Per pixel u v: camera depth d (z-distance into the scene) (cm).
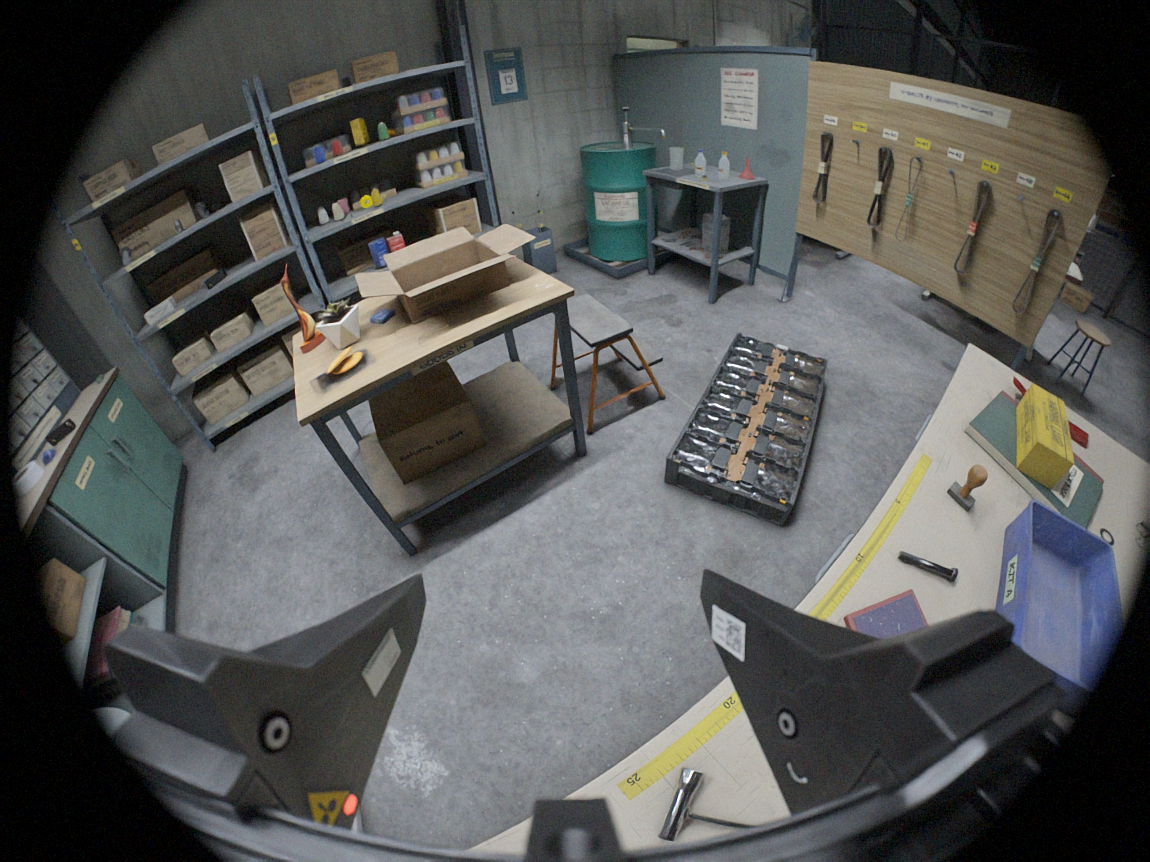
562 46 241.4
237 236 190.7
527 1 204.4
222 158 158.1
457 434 149.0
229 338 190.6
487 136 258.8
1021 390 58.7
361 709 6.9
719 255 258.3
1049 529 35.4
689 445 161.8
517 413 171.7
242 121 153.8
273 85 153.0
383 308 134.5
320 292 225.5
